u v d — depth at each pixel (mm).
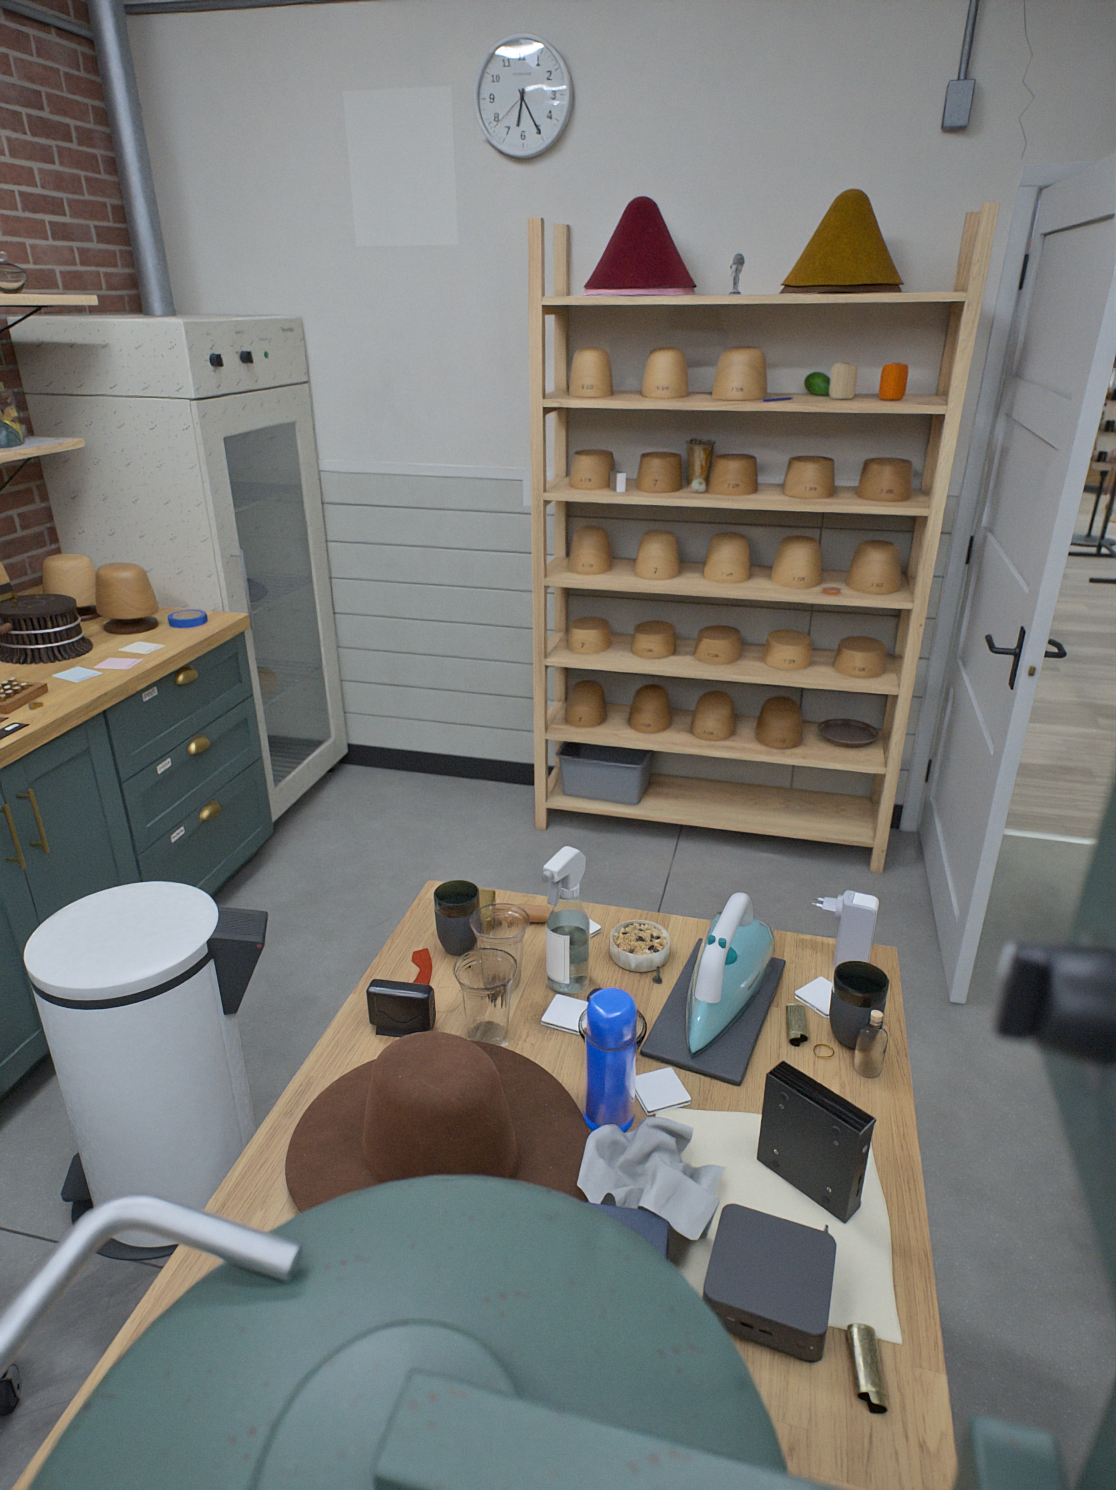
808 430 3103
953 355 2880
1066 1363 1811
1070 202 2352
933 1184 2162
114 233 3251
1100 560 7161
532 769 3882
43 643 2782
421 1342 540
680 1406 557
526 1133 1266
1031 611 2250
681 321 3064
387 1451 459
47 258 2987
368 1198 690
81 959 1781
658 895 3195
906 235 2823
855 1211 1163
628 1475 449
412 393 3376
